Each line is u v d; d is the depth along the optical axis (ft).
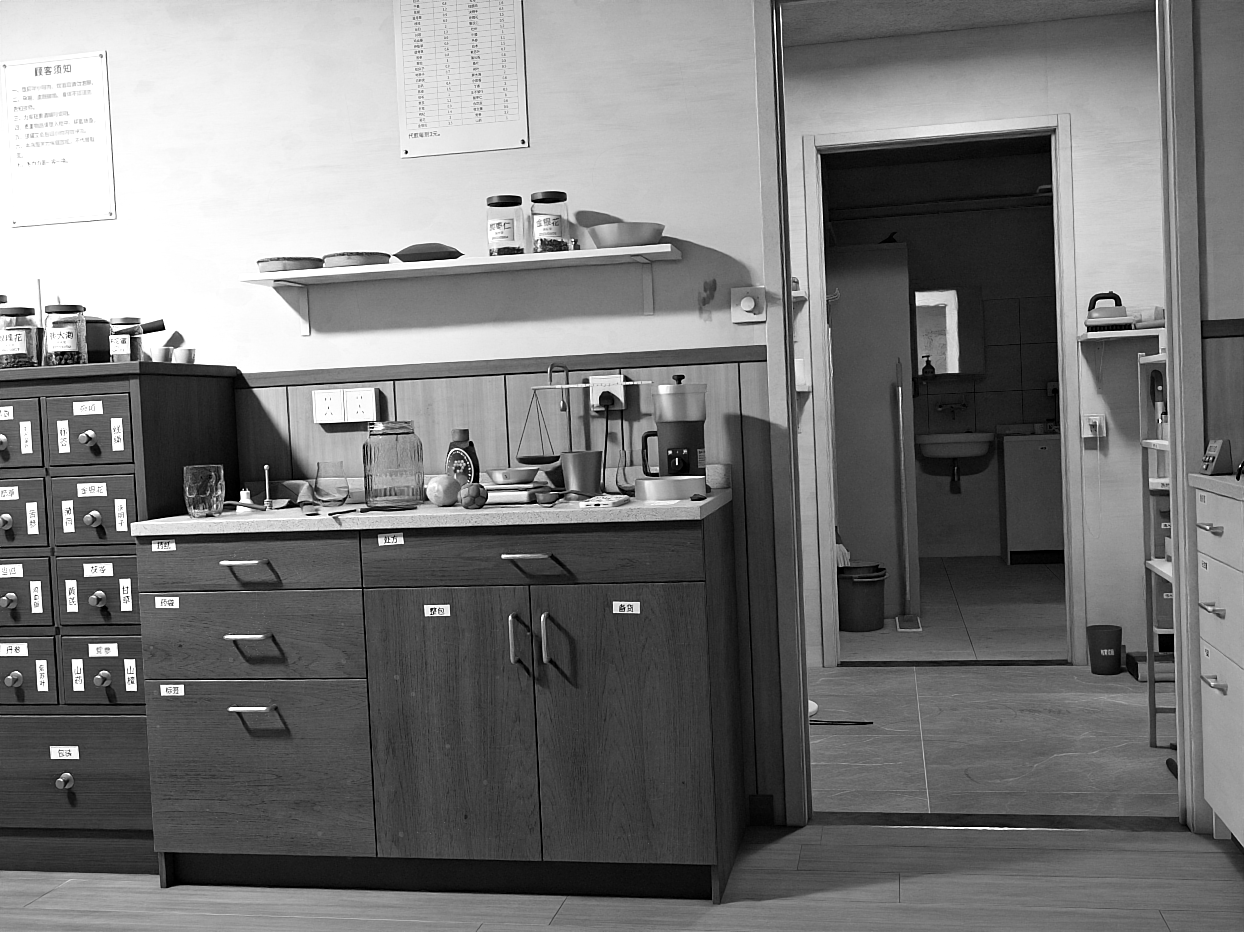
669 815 9.196
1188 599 10.158
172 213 11.690
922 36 16.739
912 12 15.801
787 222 10.817
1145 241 16.339
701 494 9.767
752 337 10.742
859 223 28.926
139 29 11.666
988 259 28.432
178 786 9.927
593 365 10.990
